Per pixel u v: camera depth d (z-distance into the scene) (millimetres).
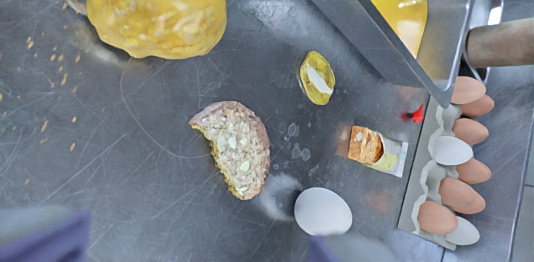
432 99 457
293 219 289
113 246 189
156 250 207
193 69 217
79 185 176
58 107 168
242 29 242
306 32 287
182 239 218
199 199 225
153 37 144
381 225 392
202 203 227
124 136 190
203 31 149
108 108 183
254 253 261
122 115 189
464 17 372
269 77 262
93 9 150
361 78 348
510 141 532
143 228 200
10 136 155
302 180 294
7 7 152
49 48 164
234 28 237
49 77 164
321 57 298
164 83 204
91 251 182
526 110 536
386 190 396
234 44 238
